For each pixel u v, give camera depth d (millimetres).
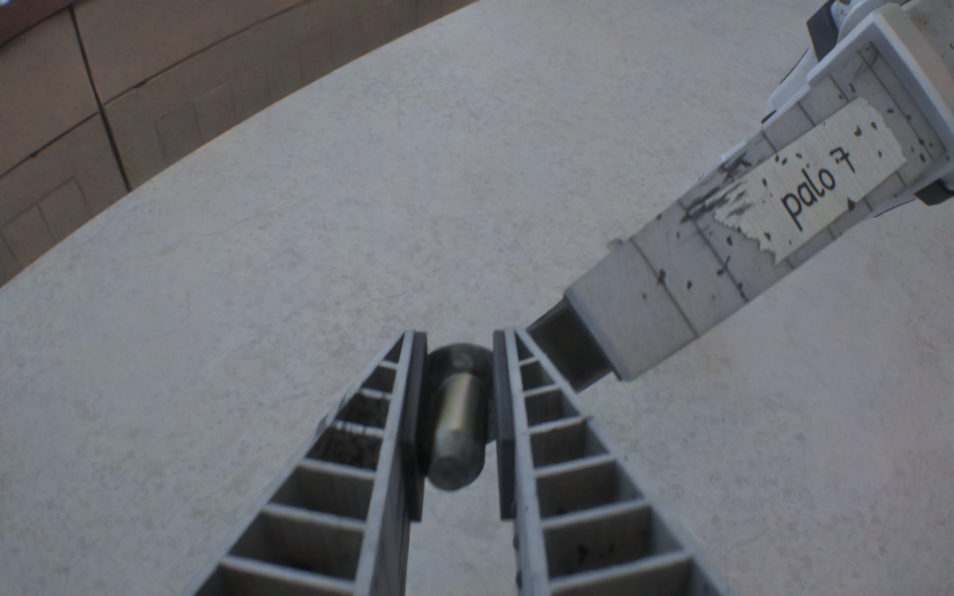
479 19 551
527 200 401
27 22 438
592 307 97
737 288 96
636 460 295
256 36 678
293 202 392
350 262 363
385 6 809
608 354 98
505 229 385
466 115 455
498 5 571
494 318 344
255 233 374
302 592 61
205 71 650
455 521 273
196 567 249
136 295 341
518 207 397
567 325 138
